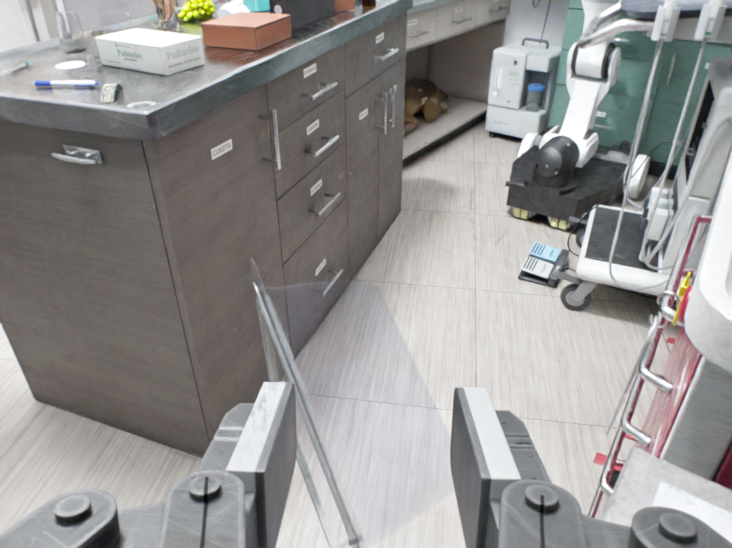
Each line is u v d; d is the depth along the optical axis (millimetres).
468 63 3604
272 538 107
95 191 1088
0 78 1185
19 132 1080
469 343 1825
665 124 2712
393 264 2222
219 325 1301
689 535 80
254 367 1507
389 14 1904
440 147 3259
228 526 83
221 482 93
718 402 450
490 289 2076
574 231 2432
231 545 79
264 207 1392
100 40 1231
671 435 489
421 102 3313
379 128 2024
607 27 1500
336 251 1911
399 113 2274
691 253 1685
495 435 109
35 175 1127
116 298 1236
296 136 1479
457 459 125
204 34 1394
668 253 1760
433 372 1715
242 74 1165
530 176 2447
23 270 1310
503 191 2766
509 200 2480
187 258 1138
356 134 1877
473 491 104
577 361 1750
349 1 1829
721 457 471
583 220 2259
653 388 1651
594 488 1372
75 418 1569
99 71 1222
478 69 3583
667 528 81
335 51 1601
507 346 1812
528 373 1708
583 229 2259
